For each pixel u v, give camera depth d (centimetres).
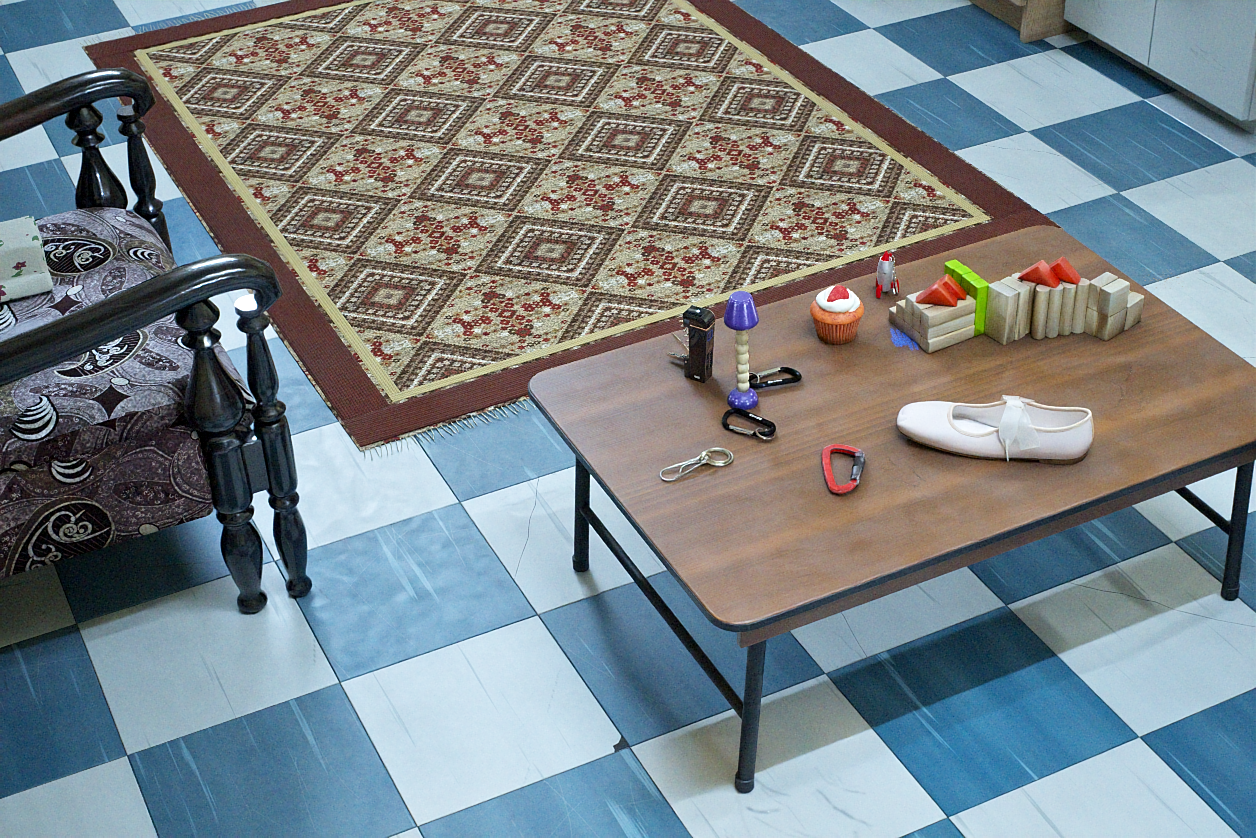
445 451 307.1
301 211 373.6
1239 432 248.3
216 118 408.8
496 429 311.6
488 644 268.9
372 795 245.9
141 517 257.5
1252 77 375.6
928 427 246.0
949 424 245.5
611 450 249.8
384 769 249.6
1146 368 261.1
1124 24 405.2
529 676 263.2
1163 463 243.4
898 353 266.3
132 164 303.8
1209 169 375.8
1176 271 344.7
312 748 253.2
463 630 271.5
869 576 227.3
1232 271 344.1
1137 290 277.7
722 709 256.7
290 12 454.0
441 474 302.1
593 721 255.6
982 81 411.5
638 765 248.7
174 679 265.1
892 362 264.5
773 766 247.7
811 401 257.4
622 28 439.9
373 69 426.3
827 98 406.1
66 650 270.8
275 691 262.5
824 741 251.1
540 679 262.7
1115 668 260.5
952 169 378.2
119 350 265.0
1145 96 403.0
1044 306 264.7
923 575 234.9
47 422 251.9
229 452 258.2
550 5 452.3
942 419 246.2
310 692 262.2
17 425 251.2
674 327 334.1
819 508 238.3
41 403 254.8
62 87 292.0
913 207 366.6
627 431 253.2
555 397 260.3
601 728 254.5
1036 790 242.6
